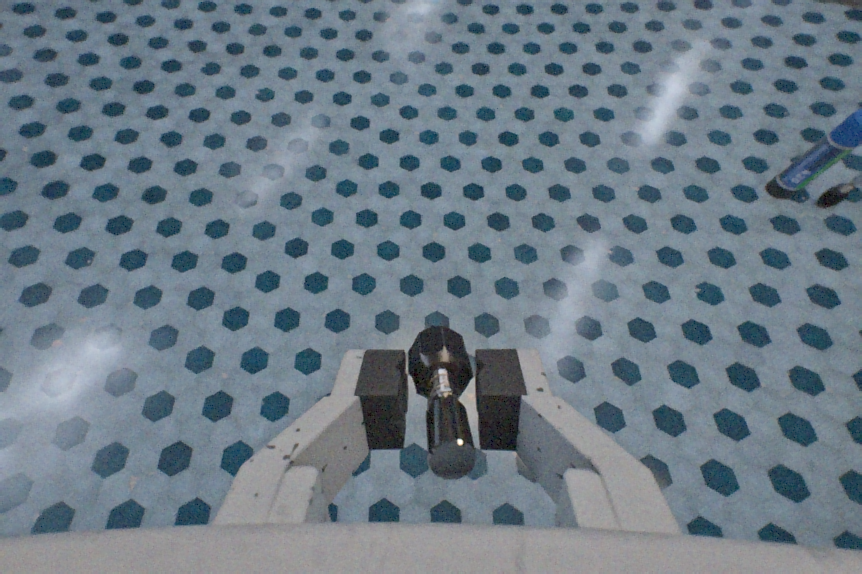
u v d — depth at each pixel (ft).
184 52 1.880
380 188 1.569
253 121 1.712
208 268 1.412
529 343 1.300
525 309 1.351
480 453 1.159
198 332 1.311
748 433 1.194
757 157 1.632
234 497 0.221
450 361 0.323
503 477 1.134
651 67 1.858
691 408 1.220
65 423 1.197
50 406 1.217
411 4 2.055
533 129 1.705
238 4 2.032
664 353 1.291
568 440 0.242
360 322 1.328
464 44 1.932
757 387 1.250
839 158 1.373
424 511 1.097
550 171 1.608
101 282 1.386
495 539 0.174
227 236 1.468
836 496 1.134
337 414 0.267
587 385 1.244
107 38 1.903
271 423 1.192
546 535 0.175
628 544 0.172
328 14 2.015
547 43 1.934
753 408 1.224
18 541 0.190
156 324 1.323
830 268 1.423
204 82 1.803
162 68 1.833
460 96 1.788
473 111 1.749
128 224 1.486
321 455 0.261
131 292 1.371
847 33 1.921
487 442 0.304
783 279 1.405
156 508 1.104
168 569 0.171
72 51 1.860
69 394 1.231
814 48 1.887
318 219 1.504
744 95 1.776
